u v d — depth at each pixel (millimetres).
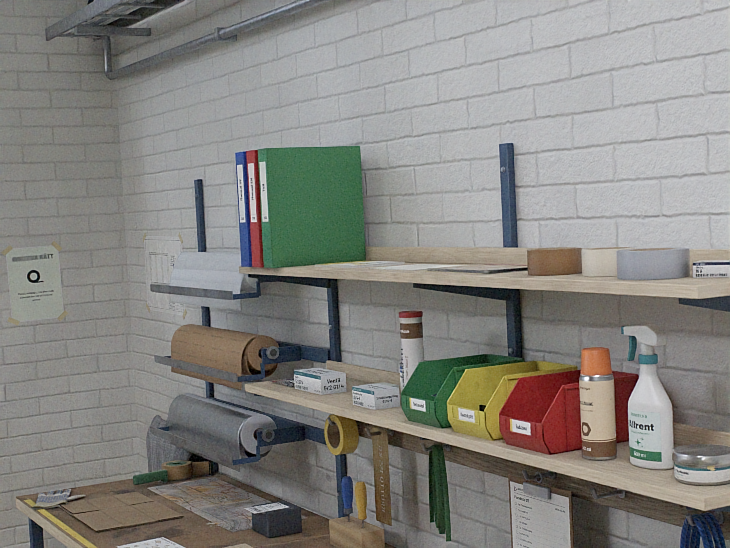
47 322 5177
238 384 3827
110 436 5320
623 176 2537
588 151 2627
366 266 3074
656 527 2522
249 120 4128
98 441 5295
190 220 4656
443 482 3018
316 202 3346
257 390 3482
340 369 3608
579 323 2693
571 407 2387
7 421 5105
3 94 5067
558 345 2762
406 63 3240
